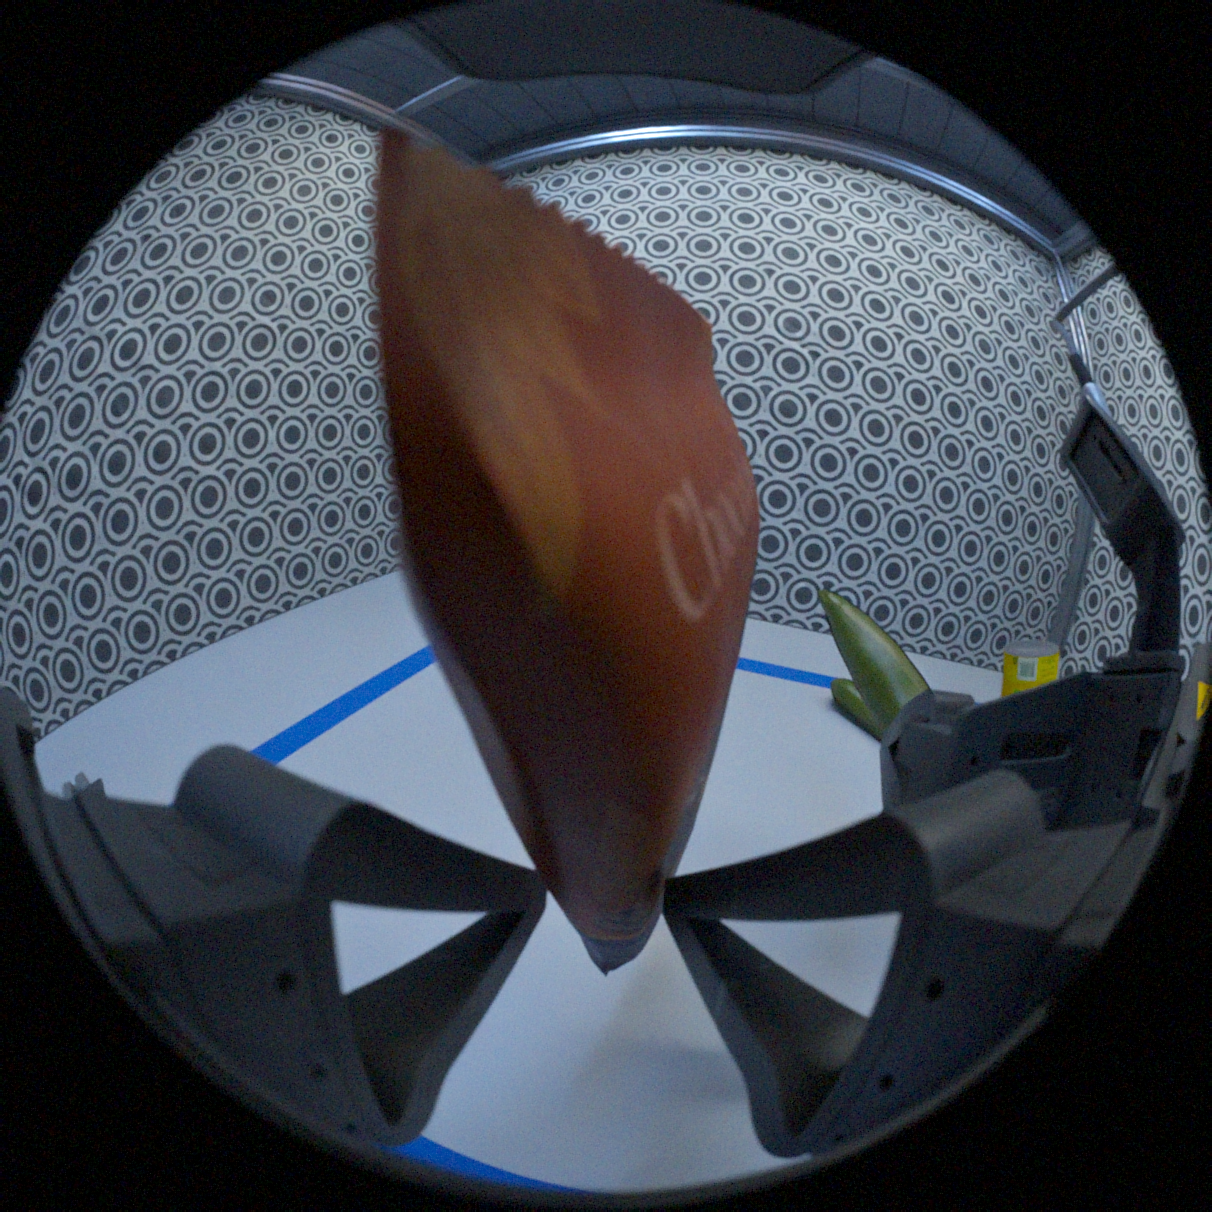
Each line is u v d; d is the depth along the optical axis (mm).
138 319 121
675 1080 75
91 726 146
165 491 276
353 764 272
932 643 536
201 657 353
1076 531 318
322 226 310
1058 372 240
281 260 288
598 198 485
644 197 459
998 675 467
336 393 509
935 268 308
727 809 270
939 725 70
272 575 486
